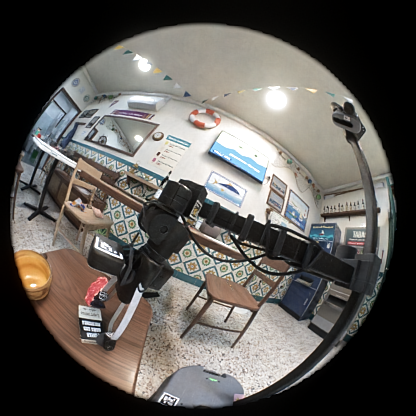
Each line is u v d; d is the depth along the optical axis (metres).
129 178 1.385
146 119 1.507
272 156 1.782
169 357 0.303
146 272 0.140
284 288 1.654
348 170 0.962
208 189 1.558
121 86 1.217
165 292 1.000
